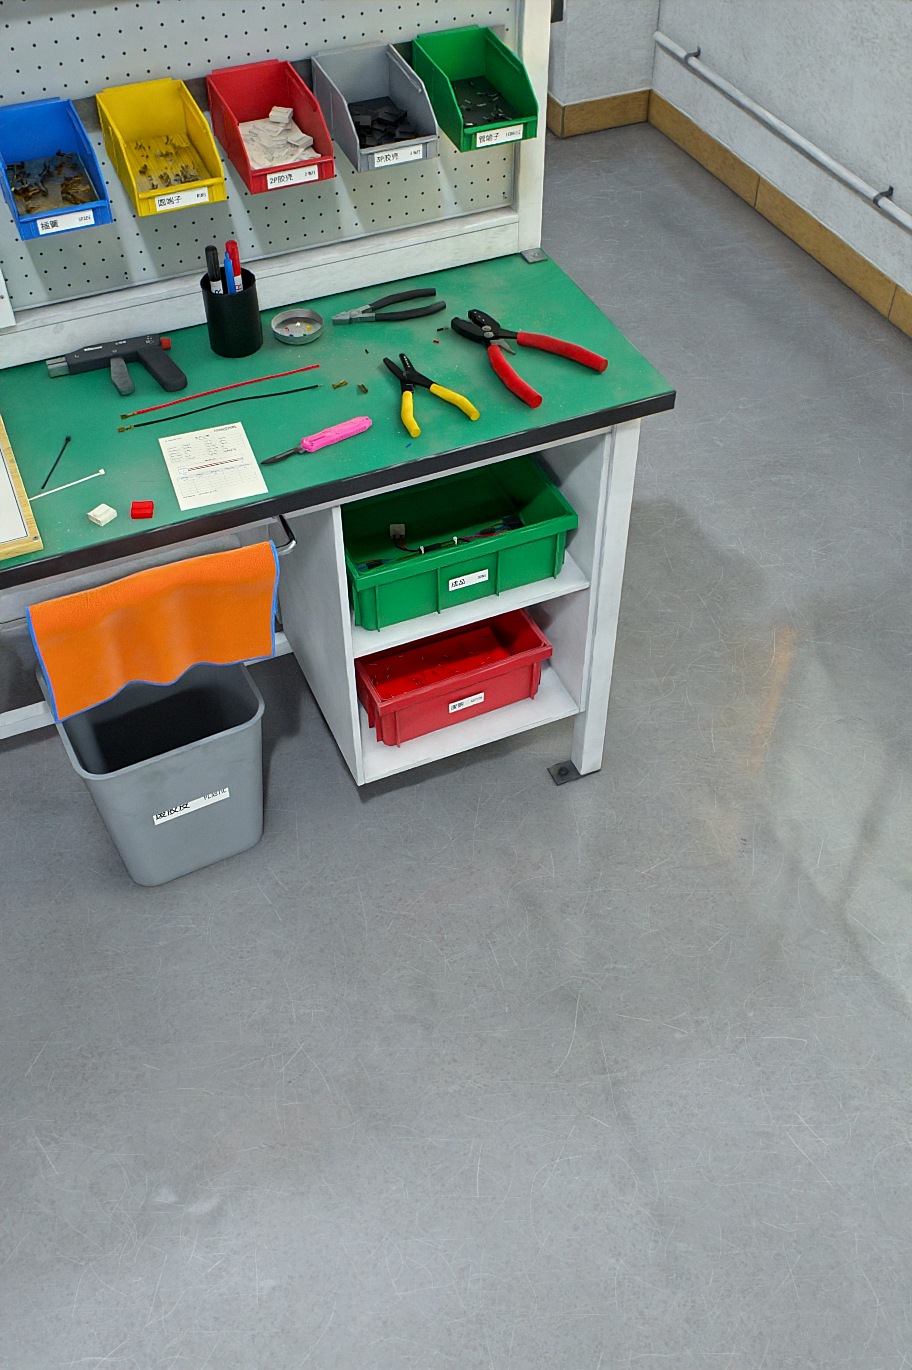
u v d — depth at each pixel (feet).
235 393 5.673
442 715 6.953
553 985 6.665
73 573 5.207
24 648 8.321
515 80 5.497
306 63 5.432
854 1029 6.489
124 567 8.836
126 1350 5.506
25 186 5.074
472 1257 5.756
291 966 6.749
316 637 6.688
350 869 7.156
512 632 7.286
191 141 5.385
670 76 12.824
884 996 6.612
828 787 7.523
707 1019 6.531
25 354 5.778
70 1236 5.827
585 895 7.033
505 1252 5.769
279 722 7.884
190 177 5.156
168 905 7.005
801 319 10.869
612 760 7.668
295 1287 5.674
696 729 7.827
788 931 6.874
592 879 7.103
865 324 10.812
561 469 6.412
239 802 6.877
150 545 5.108
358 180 5.910
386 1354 5.490
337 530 5.593
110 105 5.215
